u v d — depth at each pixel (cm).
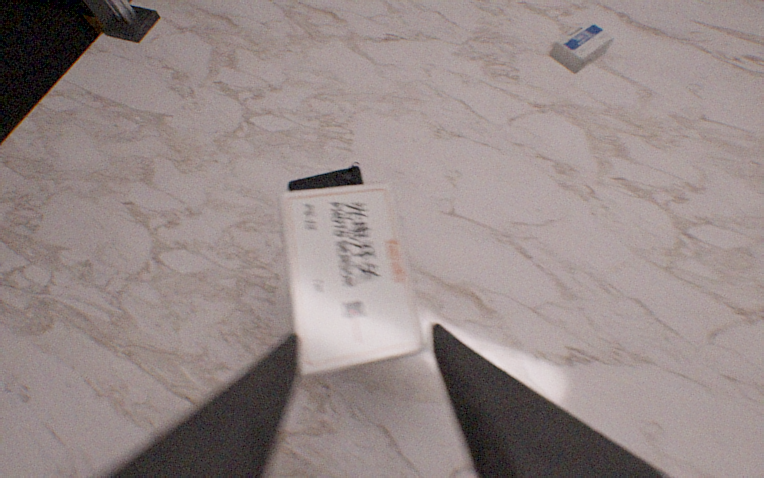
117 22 54.4
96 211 42.5
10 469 32.0
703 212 39.4
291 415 32.9
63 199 43.3
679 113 44.9
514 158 43.2
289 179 43.2
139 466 8.2
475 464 10.6
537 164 42.7
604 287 36.5
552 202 40.6
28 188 44.2
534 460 8.0
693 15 51.9
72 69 52.4
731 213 39.2
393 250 18.9
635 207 40.0
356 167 40.9
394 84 48.7
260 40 53.3
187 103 48.8
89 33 182.4
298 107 47.8
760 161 41.7
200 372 34.7
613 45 50.1
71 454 32.3
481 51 50.6
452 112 46.4
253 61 51.6
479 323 35.6
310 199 19.3
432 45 51.5
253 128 46.6
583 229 39.2
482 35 51.9
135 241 40.7
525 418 9.6
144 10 55.3
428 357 34.5
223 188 43.1
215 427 9.6
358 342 16.8
